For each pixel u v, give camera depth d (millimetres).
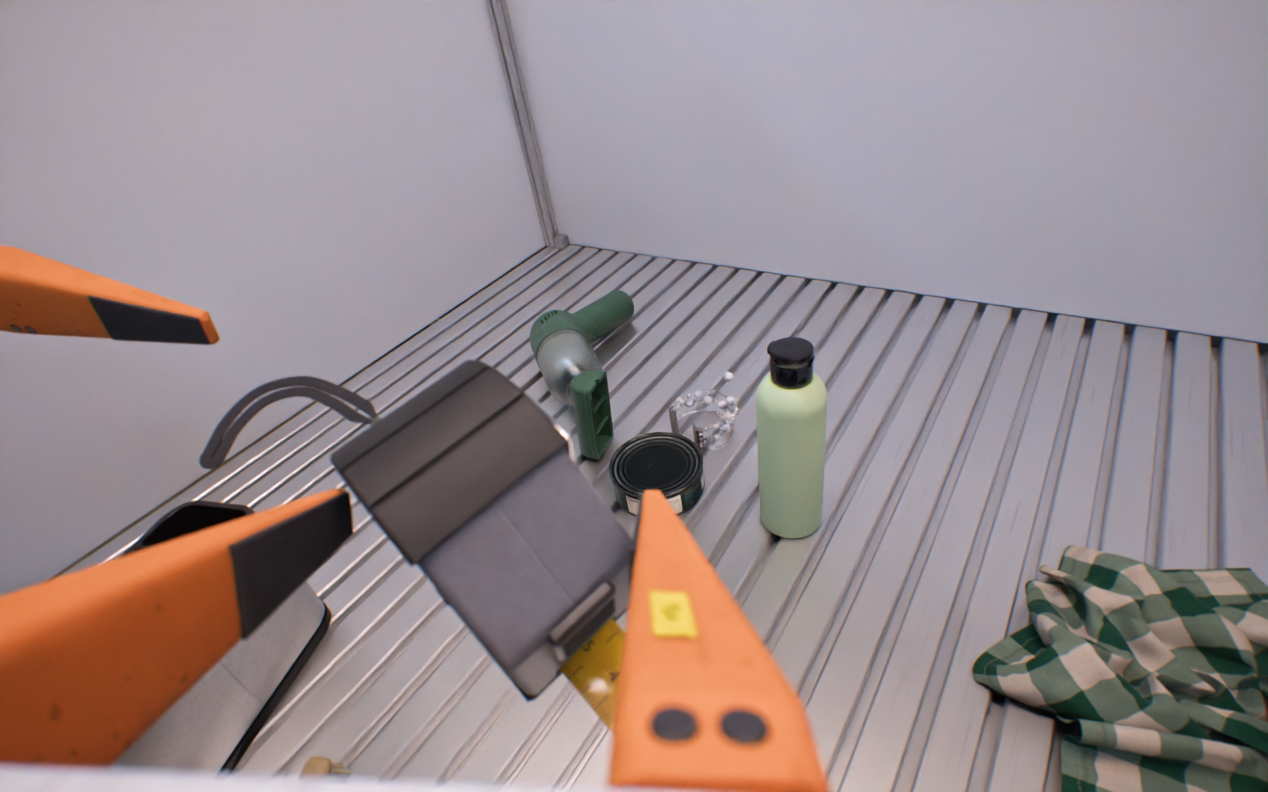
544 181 1029
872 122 710
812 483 492
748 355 768
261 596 121
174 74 614
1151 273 645
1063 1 565
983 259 727
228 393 727
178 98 621
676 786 51
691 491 559
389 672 489
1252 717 355
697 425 662
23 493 598
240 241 699
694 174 874
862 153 735
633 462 589
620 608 172
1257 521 475
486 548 132
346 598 553
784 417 452
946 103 660
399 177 837
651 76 827
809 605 478
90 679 86
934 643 440
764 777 50
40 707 79
